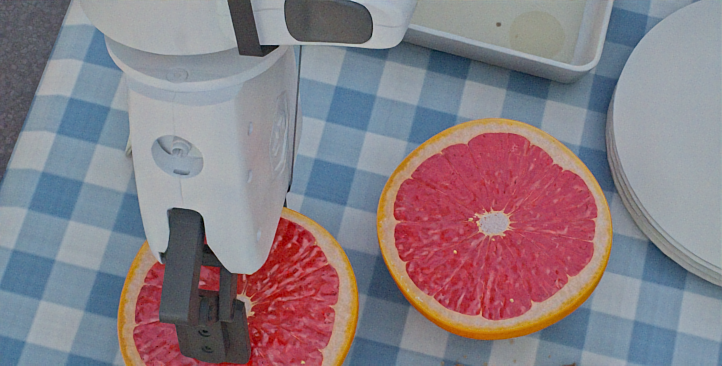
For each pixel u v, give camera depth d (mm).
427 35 774
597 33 782
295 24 519
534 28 800
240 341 650
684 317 742
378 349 727
